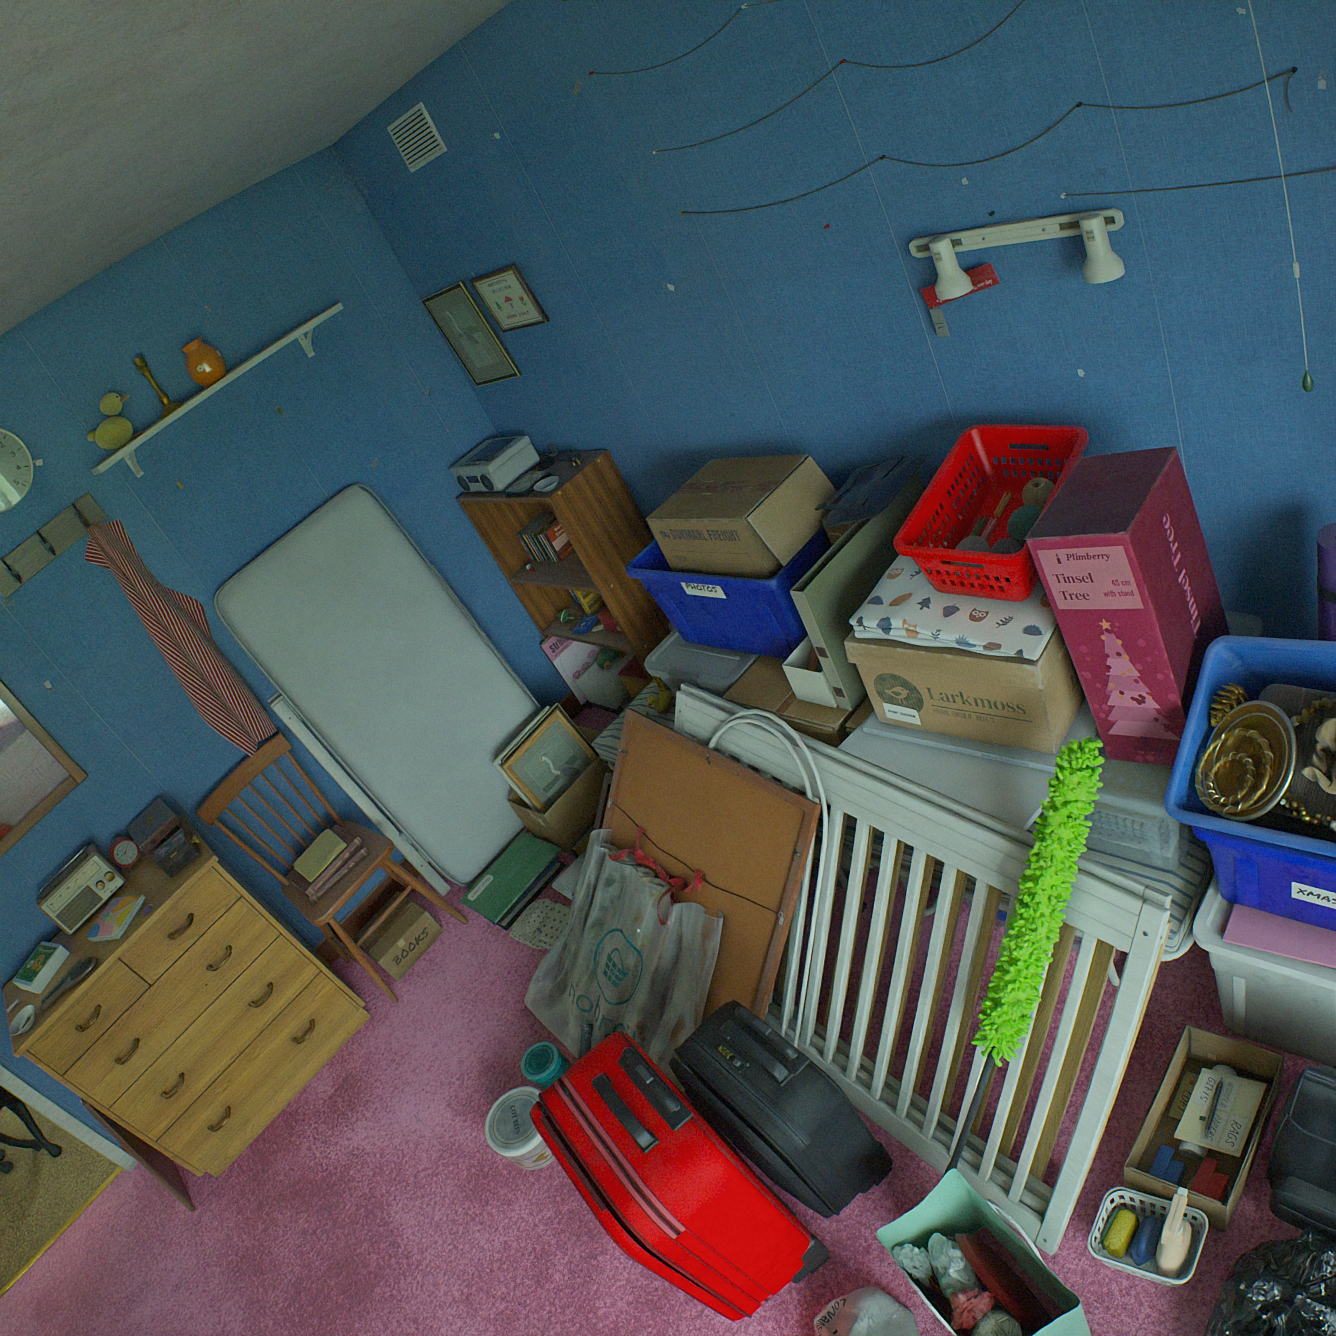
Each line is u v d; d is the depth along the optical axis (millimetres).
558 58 1976
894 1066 2076
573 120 2097
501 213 2522
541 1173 2233
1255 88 1139
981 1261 1415
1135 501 1369
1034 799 1669
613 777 2613
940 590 1764
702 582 2315
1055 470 1788
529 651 3699
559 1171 2218
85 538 2508
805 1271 1680
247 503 2842
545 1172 2231
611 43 1856
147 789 2750
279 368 2831
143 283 2480
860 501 2073
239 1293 2241
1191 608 1477
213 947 2533
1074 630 1525
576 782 3148
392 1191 2357
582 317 2633
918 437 2136
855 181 1750
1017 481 1866
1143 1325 1395
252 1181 2572
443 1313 1996
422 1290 2068
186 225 2529
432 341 3187
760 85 1717
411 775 3127
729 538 2189
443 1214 2237
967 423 2010
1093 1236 1496
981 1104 1801
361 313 2986
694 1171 1426
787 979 2192
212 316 2648
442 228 2749
